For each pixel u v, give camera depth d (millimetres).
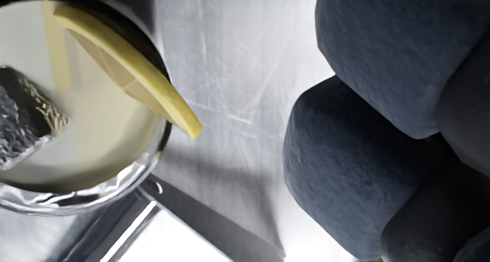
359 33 63
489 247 69
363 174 73
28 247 392
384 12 60
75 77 211
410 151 74
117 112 222
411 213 74
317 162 76
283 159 83
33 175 226
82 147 225
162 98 196
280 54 366
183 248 420
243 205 414
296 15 356
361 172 73
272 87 376
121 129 225
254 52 362
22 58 203
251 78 370
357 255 81
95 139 225
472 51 59
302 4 353
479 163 63
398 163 73
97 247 380
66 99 215
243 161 397
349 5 62
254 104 379
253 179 405
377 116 75
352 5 62
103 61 206
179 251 421
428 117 64
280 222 427
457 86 60
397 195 73
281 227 429
